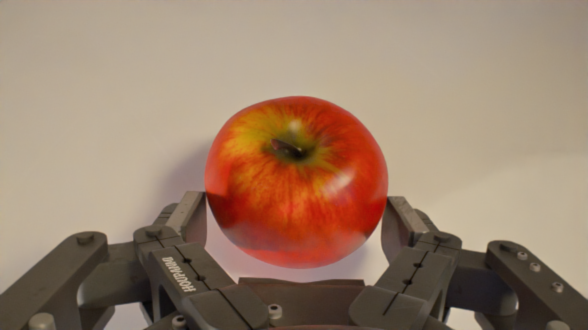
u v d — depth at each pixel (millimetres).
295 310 95
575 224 195
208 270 99
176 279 95
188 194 165
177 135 222
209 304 82
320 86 237
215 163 153
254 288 104
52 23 266
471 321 175
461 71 242
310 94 234
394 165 212
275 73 242
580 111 228
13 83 242
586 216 197
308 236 145
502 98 232
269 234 147
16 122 228
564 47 252
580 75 241
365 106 230
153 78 241
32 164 215
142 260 118
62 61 250
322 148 150
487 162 213
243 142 148
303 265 159
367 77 240
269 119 153
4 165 215
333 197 142
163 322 90
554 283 103
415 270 101
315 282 109
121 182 209
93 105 233
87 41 257
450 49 250
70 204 204
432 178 209
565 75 241
